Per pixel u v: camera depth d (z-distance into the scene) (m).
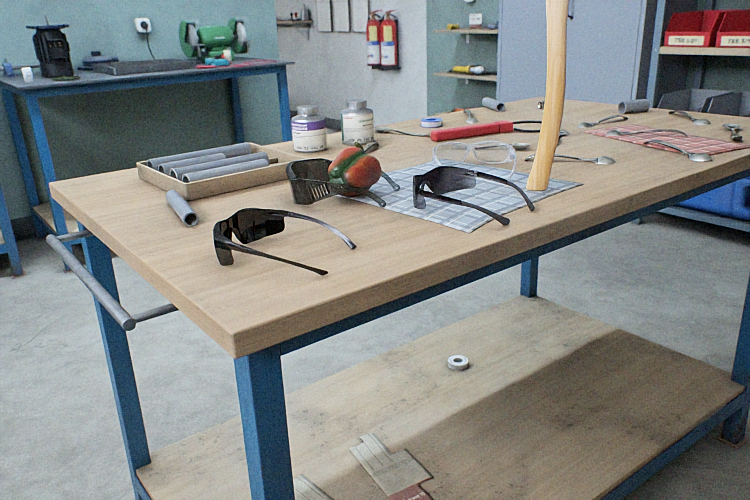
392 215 0.937
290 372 2.085
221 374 2.091
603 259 2.863
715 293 2.503
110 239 0.919
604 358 1.751
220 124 3.934
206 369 2.124
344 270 0.750
